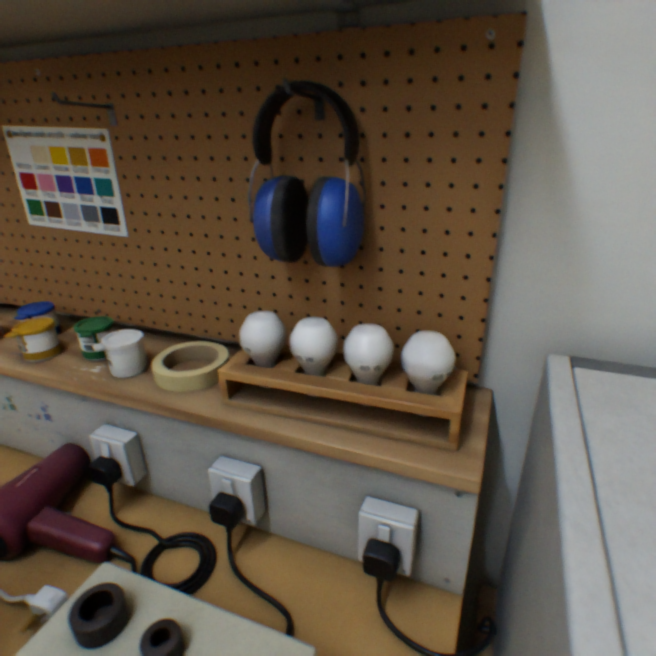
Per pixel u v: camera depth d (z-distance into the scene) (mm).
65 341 749
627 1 398
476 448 485
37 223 742
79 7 447
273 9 472
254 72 515
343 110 445
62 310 812
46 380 647
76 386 626
